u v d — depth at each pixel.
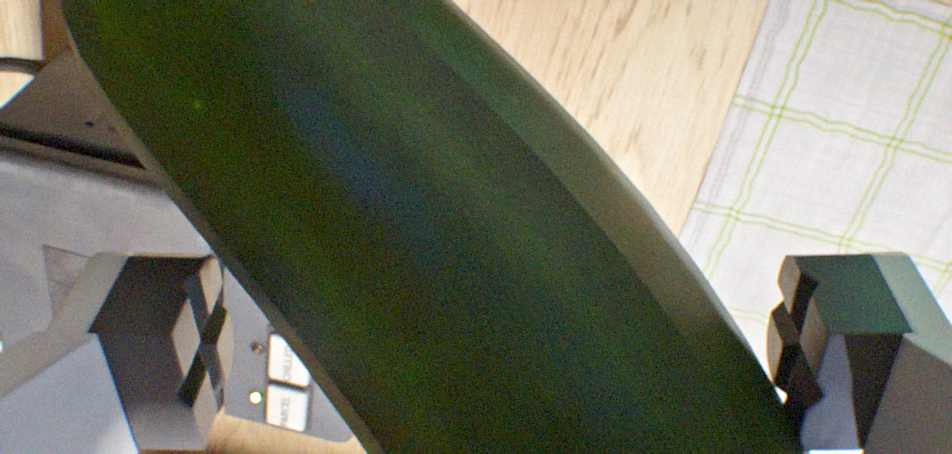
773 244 0.395
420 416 0.089
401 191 0.087
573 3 0.343
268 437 0.522
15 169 0.292
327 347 0.092
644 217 0.096
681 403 0.088
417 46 0.091
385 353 0.088
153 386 0.096
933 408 0.088
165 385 0.096
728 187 0.380
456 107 0.090
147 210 0.294
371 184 0.087
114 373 0.095
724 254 0.401
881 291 0.096
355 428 0.099
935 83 0.338
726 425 0.090
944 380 0.086
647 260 0.092
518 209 0.088
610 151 0.379
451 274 0.086
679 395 0.088
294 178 0.089
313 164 0.088
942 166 0.359
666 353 0.089
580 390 0.086
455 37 0.095
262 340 0.334
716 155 0.372
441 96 0.090
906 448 0.093
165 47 0.091
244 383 0.349
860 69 0.340
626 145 0.377
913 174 0.364
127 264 0.101
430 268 0.086
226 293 0.322
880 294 0.095
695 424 0.088
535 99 0.096
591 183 0.093
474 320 0.086
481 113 0.090
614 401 0.086
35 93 0.322
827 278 0.098
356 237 0.088
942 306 0.402
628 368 0.087
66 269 0.315
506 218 0.087
